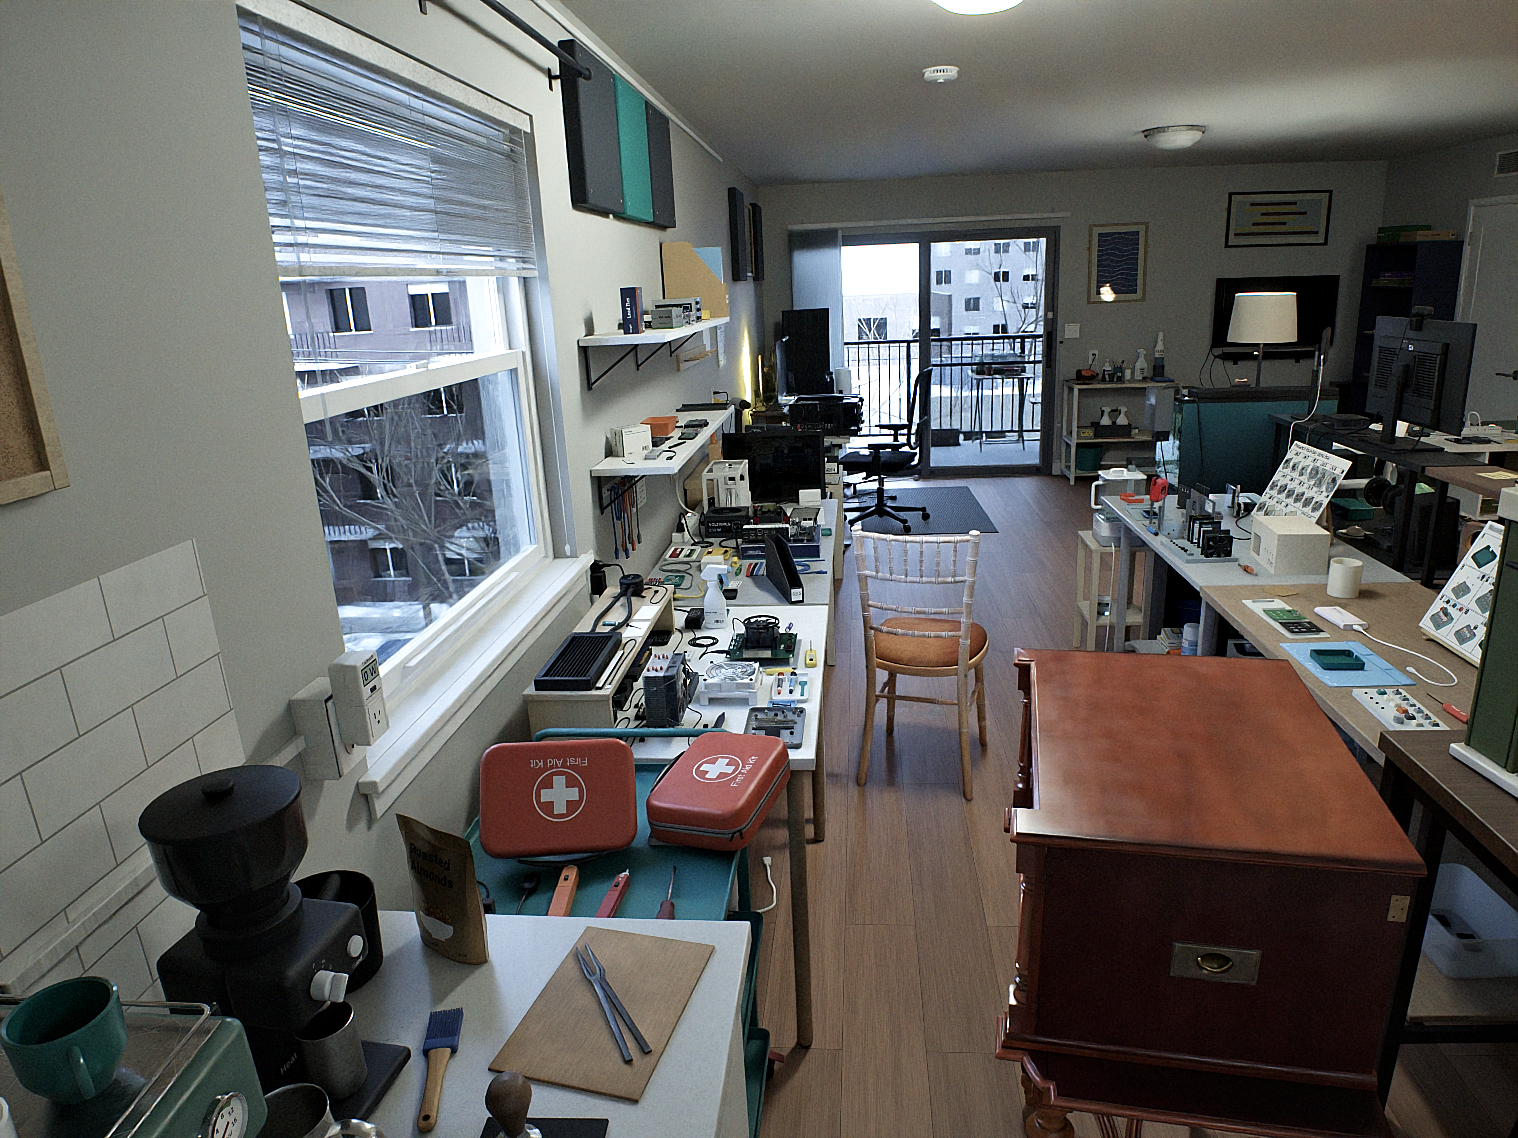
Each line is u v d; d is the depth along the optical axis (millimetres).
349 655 1305
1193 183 7356
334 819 1390
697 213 4710
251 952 848
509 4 2144
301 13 1332
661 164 3594
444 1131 895
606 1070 957
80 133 930
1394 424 2928
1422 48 3396
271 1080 895
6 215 824
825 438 5999
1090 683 1546
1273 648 2267
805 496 4041
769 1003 2299
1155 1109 1132
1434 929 2057
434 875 1120
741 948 1136
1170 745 1331
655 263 3706
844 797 3215
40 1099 553
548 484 2577
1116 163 7002
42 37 880
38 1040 564
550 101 2437
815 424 6082
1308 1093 1136
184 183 1085
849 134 5132
